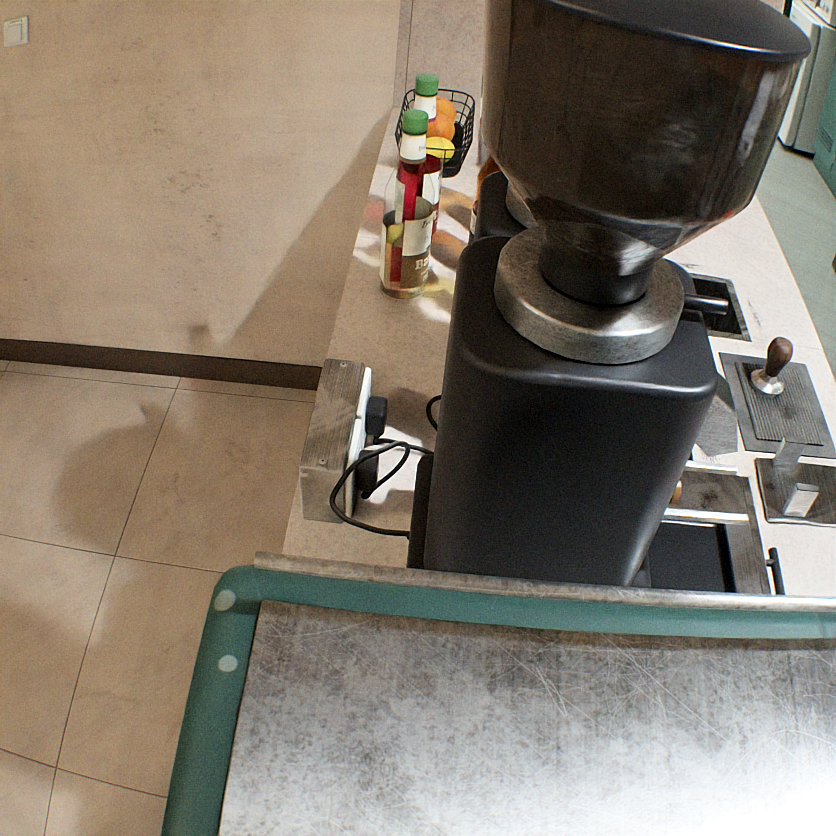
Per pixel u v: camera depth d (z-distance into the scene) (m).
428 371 1.194
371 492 1.022
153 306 2.253
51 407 2.303
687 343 0.591
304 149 1.891
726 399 0.653
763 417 1.180
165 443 2.249
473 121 1.614
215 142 1.882
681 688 0.369
